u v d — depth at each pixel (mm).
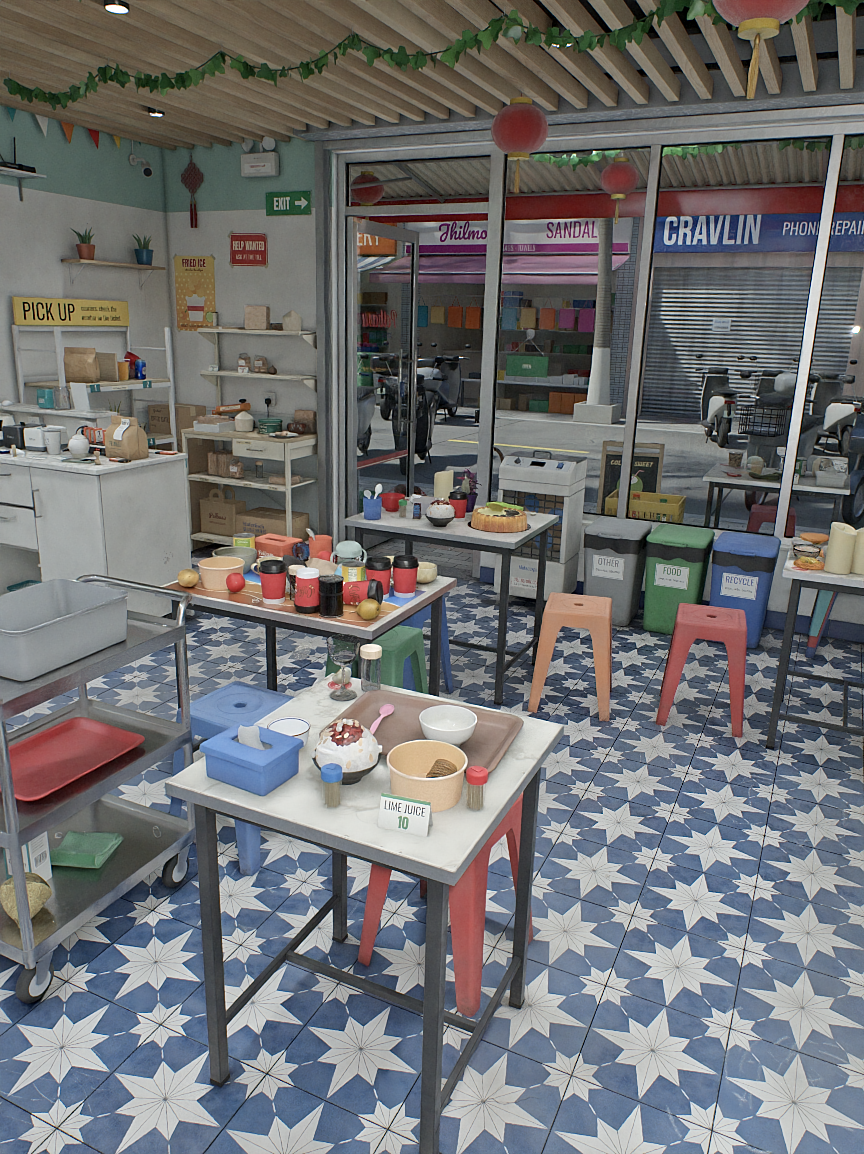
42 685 1897
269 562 2639
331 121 4864
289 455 5407
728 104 4037
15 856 1903
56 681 1928
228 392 5968
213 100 4427
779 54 3872
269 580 2607
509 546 3472
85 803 2064
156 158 5675
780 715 3355
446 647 3748
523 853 1953
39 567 4699
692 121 4269
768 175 5623
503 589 3570
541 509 5076
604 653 3542
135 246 5624
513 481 4830
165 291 5927
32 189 4877
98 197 5299
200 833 1665
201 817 1653
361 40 3156
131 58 3731
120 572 4130
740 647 3420
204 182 5629
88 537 4028
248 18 3118
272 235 5512
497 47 3566
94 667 2025
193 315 5929
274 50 3482
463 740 1743
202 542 6102
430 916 1469
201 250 5771
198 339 5964
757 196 5826
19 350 4896
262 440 5445
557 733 1858
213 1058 1825
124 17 3135
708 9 2644
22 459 4100
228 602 2643
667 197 6067
